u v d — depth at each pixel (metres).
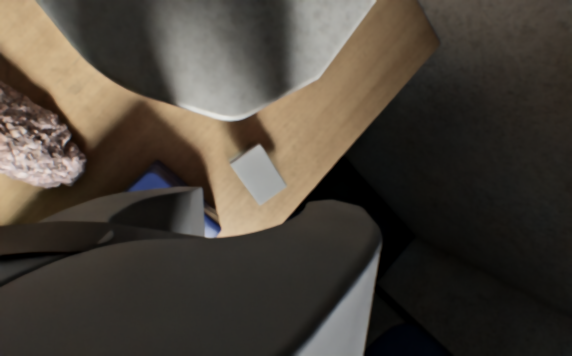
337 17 0.154
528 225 0.552
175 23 0.130
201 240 0.060
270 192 0.285
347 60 0.313
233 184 0.306
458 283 1.055
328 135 0.328
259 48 0.145
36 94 0.231
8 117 0.199
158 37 0.129
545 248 0.578
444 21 0.324
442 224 0.911
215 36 0.137
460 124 0.451
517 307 0.886
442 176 0.640
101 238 0.059
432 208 0.857
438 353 0.577
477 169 0.519
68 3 0.116
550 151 0.369
